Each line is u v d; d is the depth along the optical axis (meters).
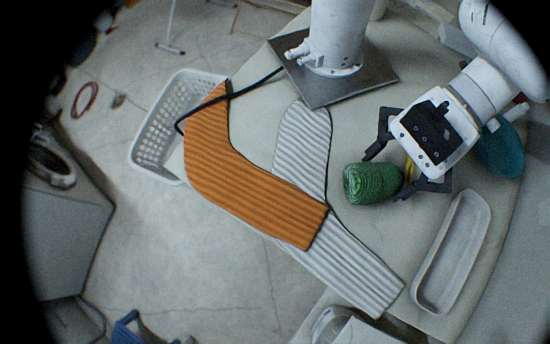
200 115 0.408
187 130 0.408
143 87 1.394
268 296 1.248
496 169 0.373
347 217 0.399
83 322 1.085
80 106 1.383
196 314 1.225
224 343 1.208
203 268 1.258
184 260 1.261
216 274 1.256
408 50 0.447
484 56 0.198
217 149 0.404
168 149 1.328
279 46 0.424
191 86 1.236
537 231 0.308
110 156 1.328
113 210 1.285
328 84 0.414
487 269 0.391
